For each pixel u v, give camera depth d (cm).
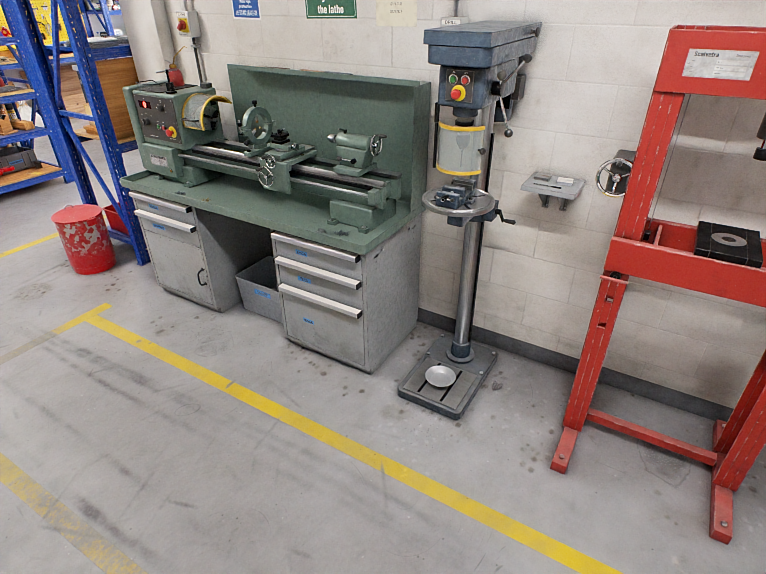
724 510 182.3
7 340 281.6
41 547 177.2
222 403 237.8
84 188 358.9
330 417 229.6
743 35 126.9
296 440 218.1
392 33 221.8
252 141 247.7
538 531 181.1
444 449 213.4
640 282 215.0
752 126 170.1
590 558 172.4
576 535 179.7
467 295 235.7
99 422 228.0
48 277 342.7
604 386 246.1
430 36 158.4
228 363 263.1
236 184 282.6
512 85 187.9
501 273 249.6
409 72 226.1
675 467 204.6
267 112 251.1
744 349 205.2
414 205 238.2
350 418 229.0
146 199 277.6
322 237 217.3
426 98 218.7
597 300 182.5
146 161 286.1
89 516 187.4
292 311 260.0
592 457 209.2
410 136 235.6
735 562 170.9
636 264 165.7
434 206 188.1
